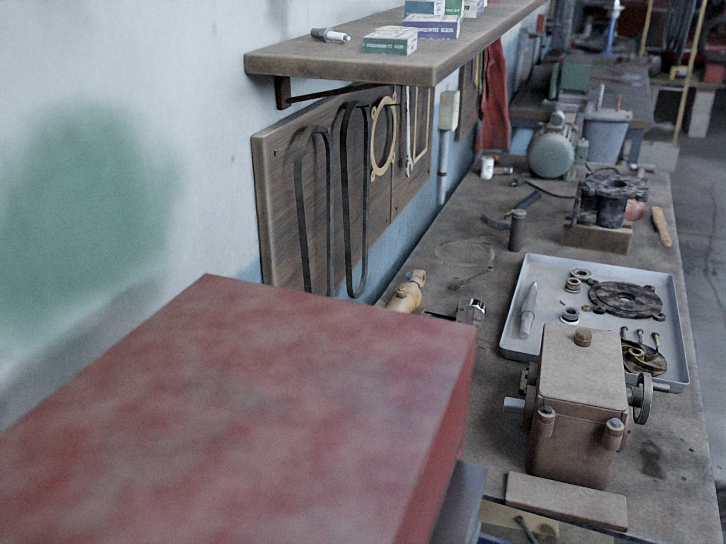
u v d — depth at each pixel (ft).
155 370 1.682
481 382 3.823
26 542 1.205
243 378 1.651
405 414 1.527
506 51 9.025
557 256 5.327
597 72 11.835
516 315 4.480
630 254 5.360
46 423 1.499
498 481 3.129
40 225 1.761
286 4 2.849
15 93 1.615
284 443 1.440
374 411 1.537
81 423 1.499
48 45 1.685
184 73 2.246
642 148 15.671
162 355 1.742
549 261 5.126
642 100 9.818
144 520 1.250
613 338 3.283
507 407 3.209
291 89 3.034
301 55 2.517
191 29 2.242
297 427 1.487
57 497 1.301
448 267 5.151
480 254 5.361
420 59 2.435
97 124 1.898
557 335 3.308
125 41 1.948
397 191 4.773
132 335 1.829
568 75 8.913
